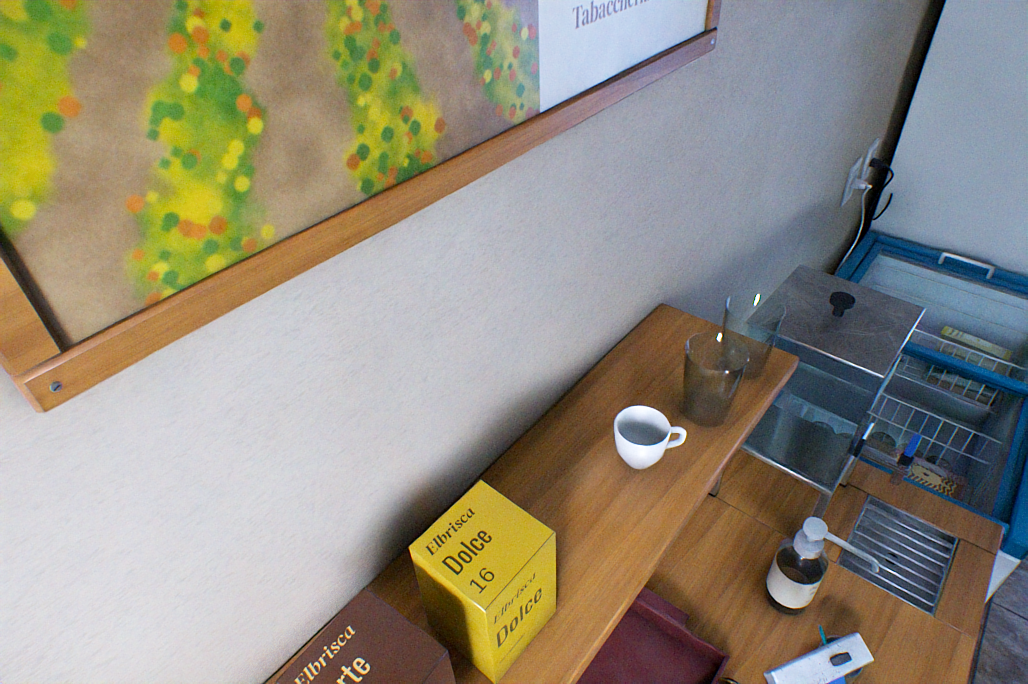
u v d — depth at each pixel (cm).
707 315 118.0
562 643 57.1
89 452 35.5
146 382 36.7
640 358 86.4
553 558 53.5
